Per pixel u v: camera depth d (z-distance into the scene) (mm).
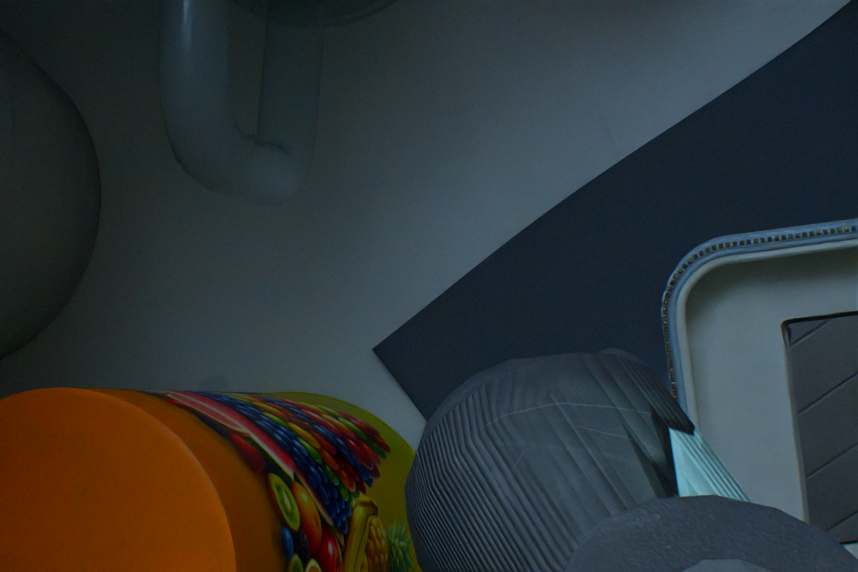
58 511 280
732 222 384
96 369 418
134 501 277
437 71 406
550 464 125
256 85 417
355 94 411
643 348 386
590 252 391
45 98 388
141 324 416
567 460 125
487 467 127
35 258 384
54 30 432
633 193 390
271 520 290
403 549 355
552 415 128
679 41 393
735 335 321
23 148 363
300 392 403
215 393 337
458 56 406
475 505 127
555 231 393
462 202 401
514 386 132
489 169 400
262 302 410
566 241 392
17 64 374
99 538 277
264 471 299
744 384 322
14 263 373
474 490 127
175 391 320
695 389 324
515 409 130
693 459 128
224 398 329
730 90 388
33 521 280
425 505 132
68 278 411
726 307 321
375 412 400
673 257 386
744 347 321
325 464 331
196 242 415
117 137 424
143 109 423
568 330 390
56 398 282
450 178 402
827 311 317
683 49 393
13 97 360
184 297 414
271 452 309
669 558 117
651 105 393
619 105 395
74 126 408
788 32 388
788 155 383
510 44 403
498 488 126
